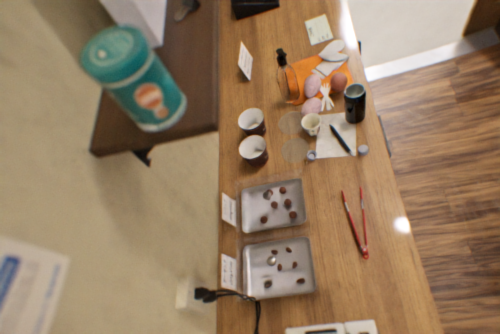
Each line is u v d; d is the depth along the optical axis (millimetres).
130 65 411
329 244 885
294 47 1276
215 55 554
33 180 427
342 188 952
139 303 580
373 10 2501
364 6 2546
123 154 612
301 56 1244
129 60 408
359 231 881
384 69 2222
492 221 1623
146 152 655
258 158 1010
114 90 435
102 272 508
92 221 506
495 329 1432
